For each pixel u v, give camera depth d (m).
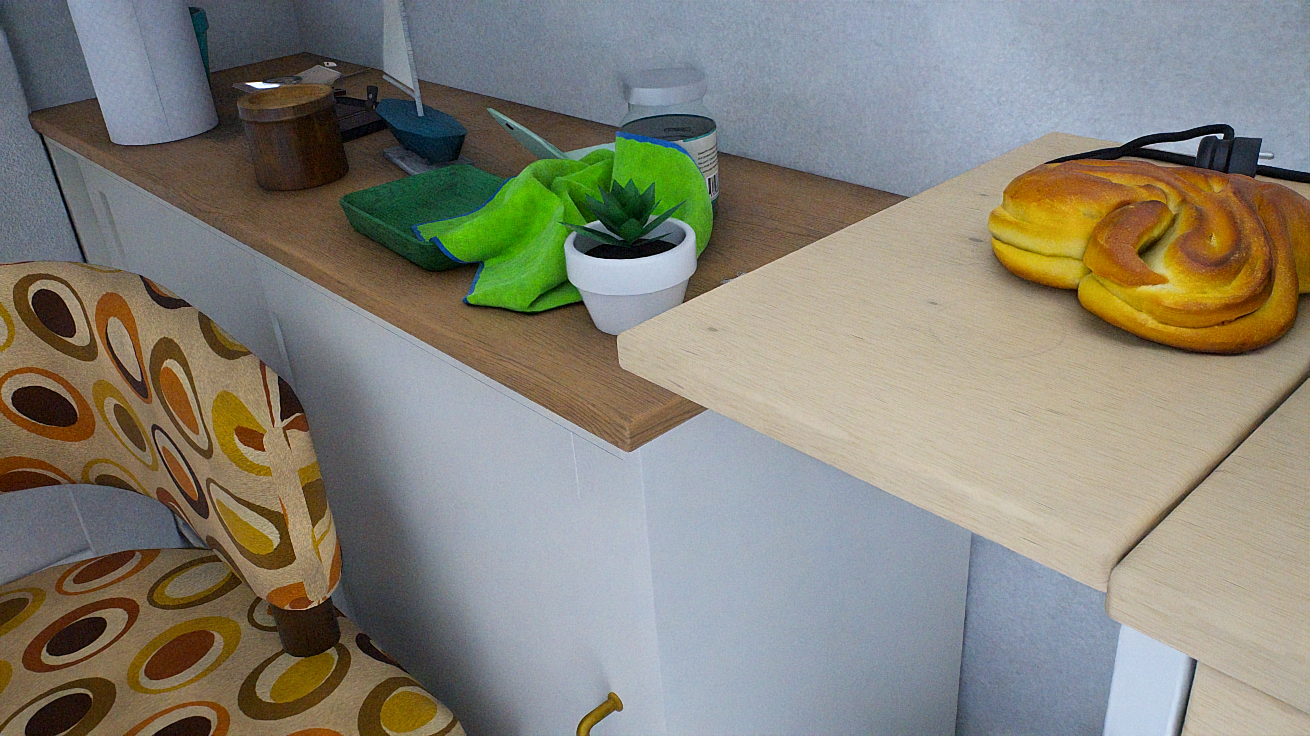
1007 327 0.492
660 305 0.716
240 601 1.044
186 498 0.972
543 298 0.782
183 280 1.351
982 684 1.093
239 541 0.893
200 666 0.960
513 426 0.775
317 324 0.988
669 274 0.702
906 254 0.574
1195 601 0.326
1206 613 0.322
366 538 1.133
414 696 0.928
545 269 0.782
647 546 0.685
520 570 0.875
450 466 0.902
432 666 1.129
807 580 0.830
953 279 0.542
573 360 0.705
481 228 0.828
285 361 1.104
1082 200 0.499
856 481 0.835
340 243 0.926
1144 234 0.467
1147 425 0.412
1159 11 0.725
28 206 1.477
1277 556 0.341
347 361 0.986
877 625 0.934
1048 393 0.438
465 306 0.792
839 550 0.850
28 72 1.454
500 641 0.964
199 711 0.910
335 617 0.987
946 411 0.432
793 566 0.810
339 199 0.938
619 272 0.692
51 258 1.516
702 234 0.825
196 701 0.921
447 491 0.926
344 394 1.024
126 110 1.238
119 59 1.211
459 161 1.086
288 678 0.946
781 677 0.849
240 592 1.057
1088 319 0.493
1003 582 1.020
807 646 0.862
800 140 1.003
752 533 0.759
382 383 0.944
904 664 0.995
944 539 0.972
